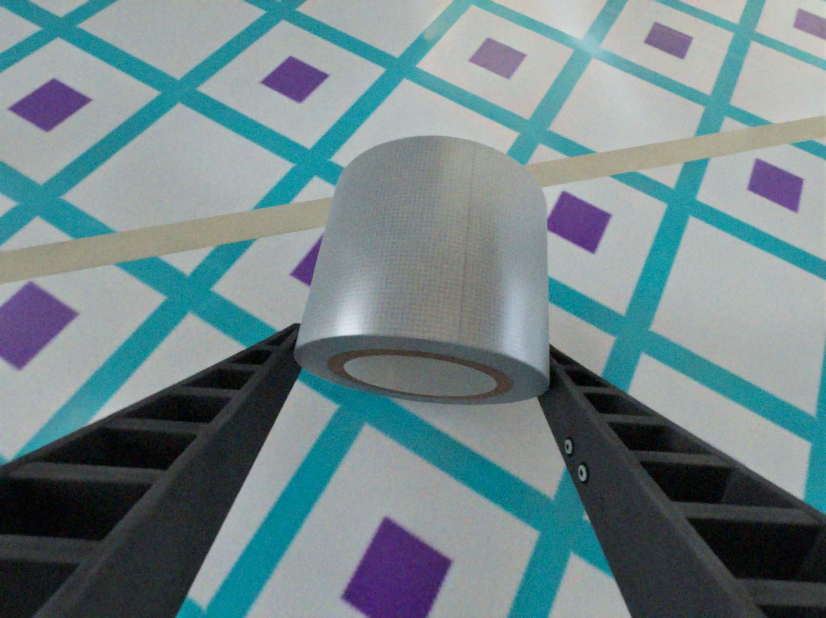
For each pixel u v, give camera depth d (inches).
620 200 6.68
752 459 5.14
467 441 4.95
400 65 7.57
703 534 2.06
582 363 5.48
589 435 2.89
